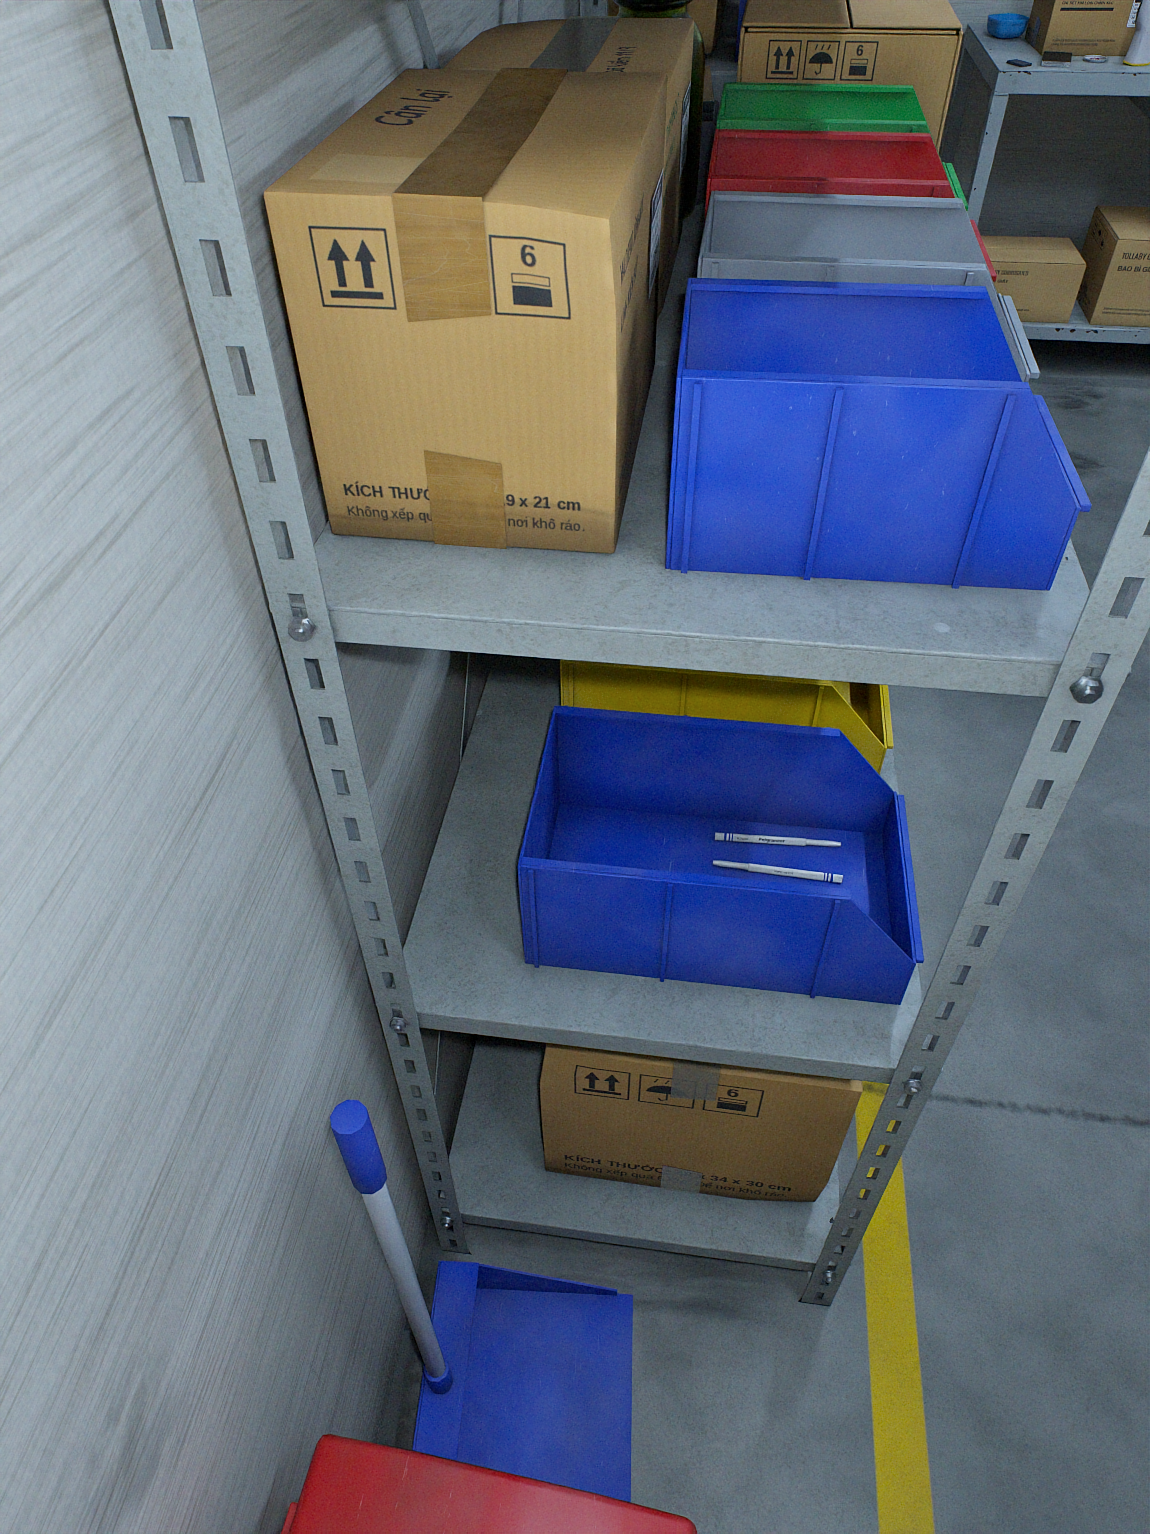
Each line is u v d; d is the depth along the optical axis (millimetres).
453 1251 1351
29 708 450
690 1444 1196
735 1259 1248
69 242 449
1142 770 1964
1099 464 2791
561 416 605
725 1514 1149
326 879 853
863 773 1035
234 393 536
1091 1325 1280
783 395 566
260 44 608
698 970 954
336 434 634
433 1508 735
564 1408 1221
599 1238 1263
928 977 1643
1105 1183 1405
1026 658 586
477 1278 1293
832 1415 1215
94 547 487
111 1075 545
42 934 474
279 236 556
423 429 624
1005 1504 1151
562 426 609
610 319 563
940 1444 1193
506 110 664
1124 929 1703
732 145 935
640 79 708
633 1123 1181
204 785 621
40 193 427
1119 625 557
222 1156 695
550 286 557
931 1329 1279
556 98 684
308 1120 862
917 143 914
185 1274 655
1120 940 1688
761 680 1058
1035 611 617
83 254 459
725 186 827
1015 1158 1431
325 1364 971
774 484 604
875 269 685
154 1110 595
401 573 655
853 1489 1163
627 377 644
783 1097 1088
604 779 1093
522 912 930
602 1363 1254
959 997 810
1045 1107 1484
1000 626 607
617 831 1100
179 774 589
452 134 625
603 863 1069
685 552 640
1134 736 2031
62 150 439
